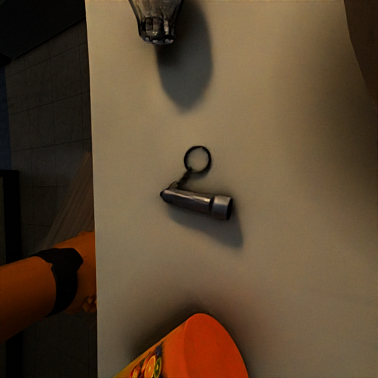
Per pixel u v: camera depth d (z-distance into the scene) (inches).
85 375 54.24
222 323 6.45
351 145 4.87
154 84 7.31
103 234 8.71
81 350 54.82
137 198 7.82
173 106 6.99
